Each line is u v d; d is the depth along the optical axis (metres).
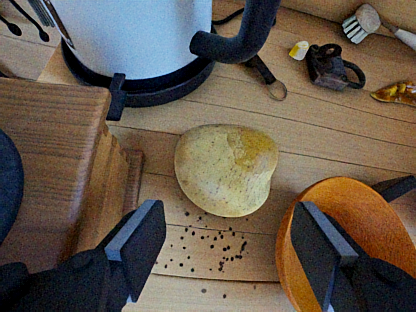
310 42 0.289
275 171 0.202
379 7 0.295
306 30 0.299
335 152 0.223
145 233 0.068
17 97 0.080
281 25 0.292
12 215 0.063
